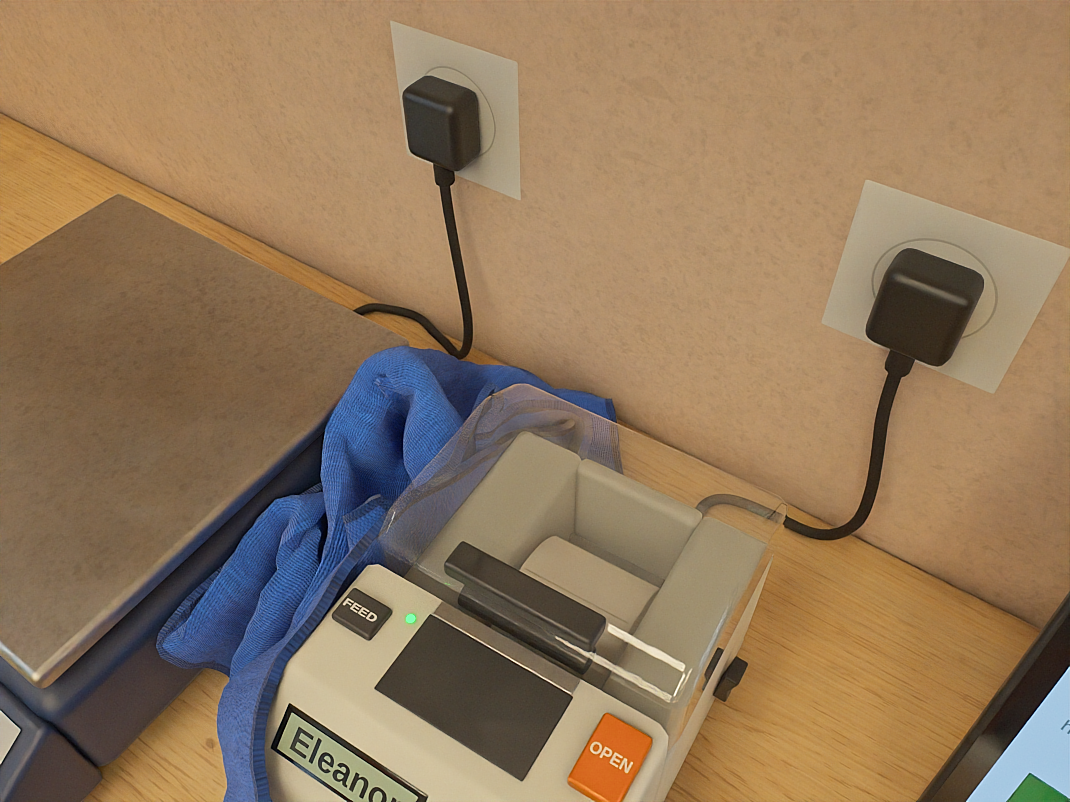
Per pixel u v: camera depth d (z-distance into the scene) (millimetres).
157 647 378
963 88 314
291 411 428
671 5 359
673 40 368
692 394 500
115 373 446
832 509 493
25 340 463
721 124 380
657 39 372
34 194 713
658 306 472
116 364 451
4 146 761
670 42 370
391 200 549
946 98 319
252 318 472
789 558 482
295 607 400
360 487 429
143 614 381
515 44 417
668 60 376
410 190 532
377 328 466
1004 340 366
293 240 646
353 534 390
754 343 449
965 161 330
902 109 331
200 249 512
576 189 453
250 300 482
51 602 361
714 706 428
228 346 458
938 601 464
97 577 368
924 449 428
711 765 409
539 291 521
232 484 400
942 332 352
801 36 336
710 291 444
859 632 453
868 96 336
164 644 377
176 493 397
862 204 365
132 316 474
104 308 479
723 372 475
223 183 653
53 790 370
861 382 424
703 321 460
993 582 456
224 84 574
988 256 347
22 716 357
